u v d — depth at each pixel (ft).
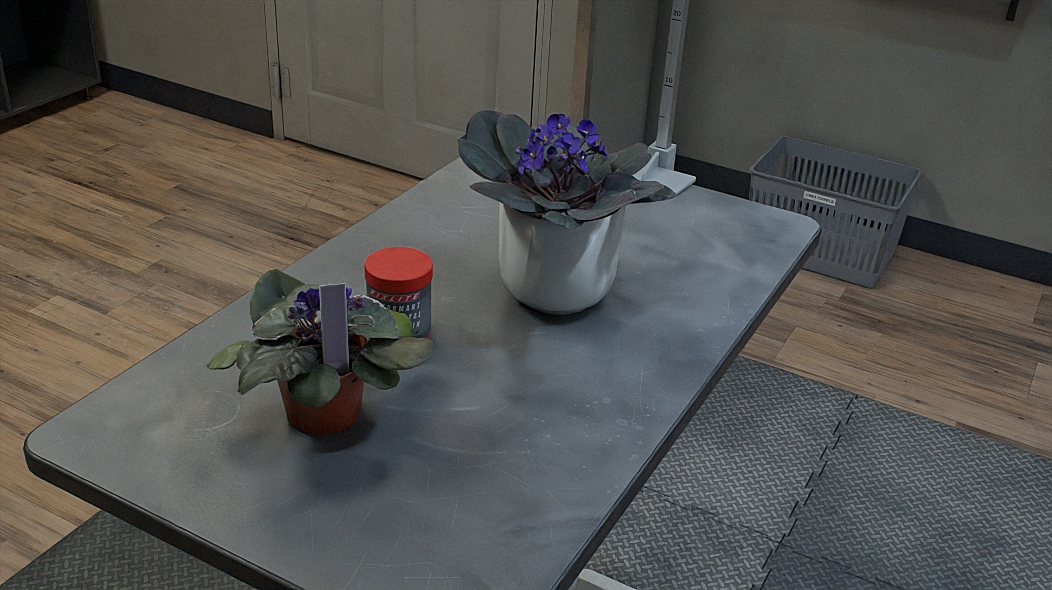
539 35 10.455
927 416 8.849
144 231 10.749
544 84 10.660
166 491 3.465
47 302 9.608
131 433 3.694
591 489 3.573
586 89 10.487
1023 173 10.415
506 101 10.959
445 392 3.972
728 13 11.150
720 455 8.255
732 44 11.270
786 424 8.615
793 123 11.314
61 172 11.731
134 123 12.892
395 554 3.286
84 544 7.170
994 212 10.705
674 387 4.068
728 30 11.226
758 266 4.863
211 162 12.117
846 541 7.546
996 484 8.132
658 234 5.068
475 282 4.628
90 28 13.009
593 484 3.594
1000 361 9.573
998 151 10.440
